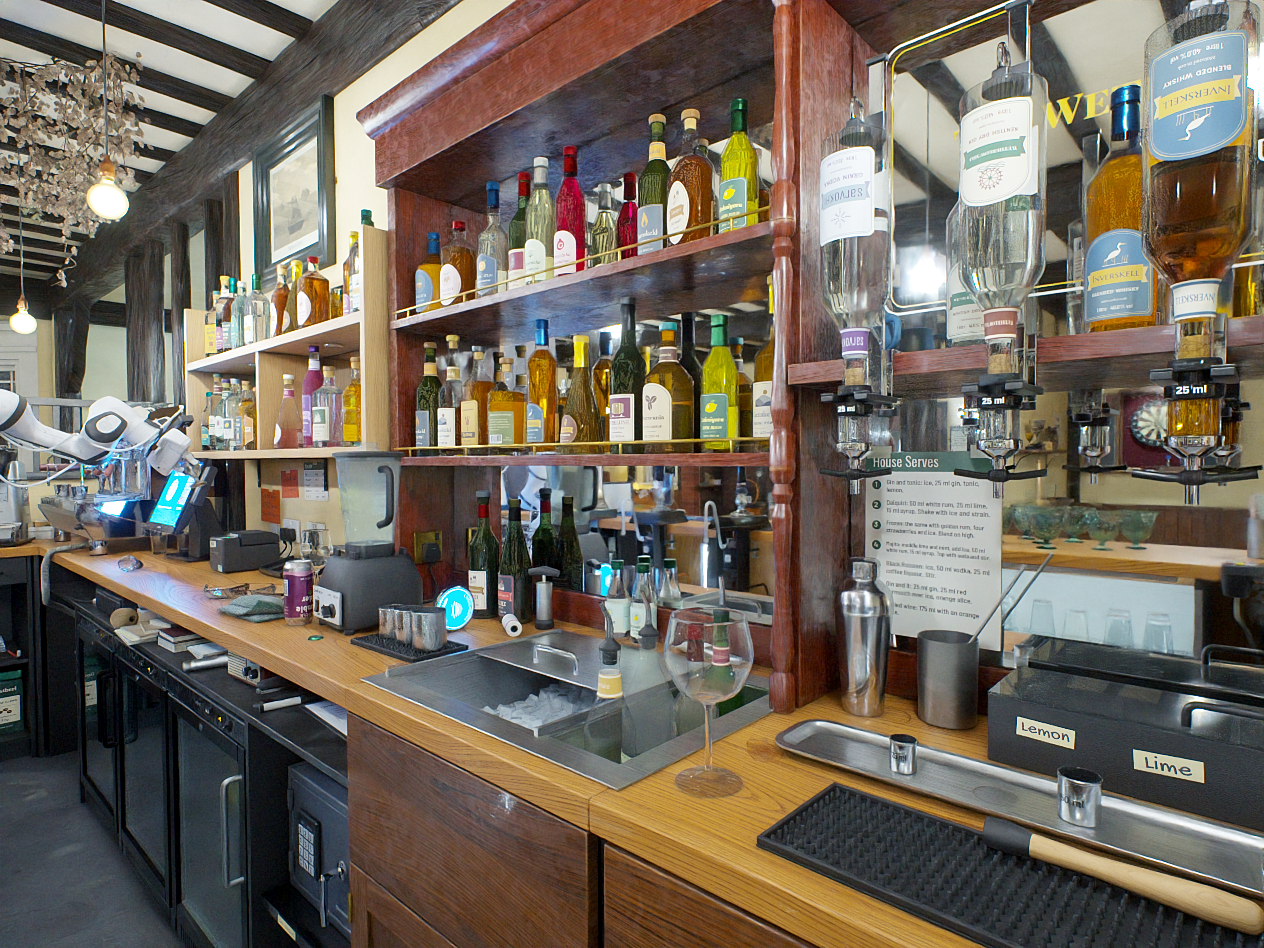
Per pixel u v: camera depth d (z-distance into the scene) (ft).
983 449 2.558
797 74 3.510
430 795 3.400
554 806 2.785
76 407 12.760
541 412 5.101
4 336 19.914
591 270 4.438
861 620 3.420
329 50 8.020
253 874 5.242
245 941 5.335
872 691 3.451
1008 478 2.556
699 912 2.307
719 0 3.680
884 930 1.901
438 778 3.349
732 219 3.747
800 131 3.507
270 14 8.126
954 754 2.906
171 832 6.587
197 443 9.585
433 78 5.353
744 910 2.214
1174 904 1.902
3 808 9.275
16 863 7.999
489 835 3.083
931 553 3.663
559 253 4.911
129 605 8.112
